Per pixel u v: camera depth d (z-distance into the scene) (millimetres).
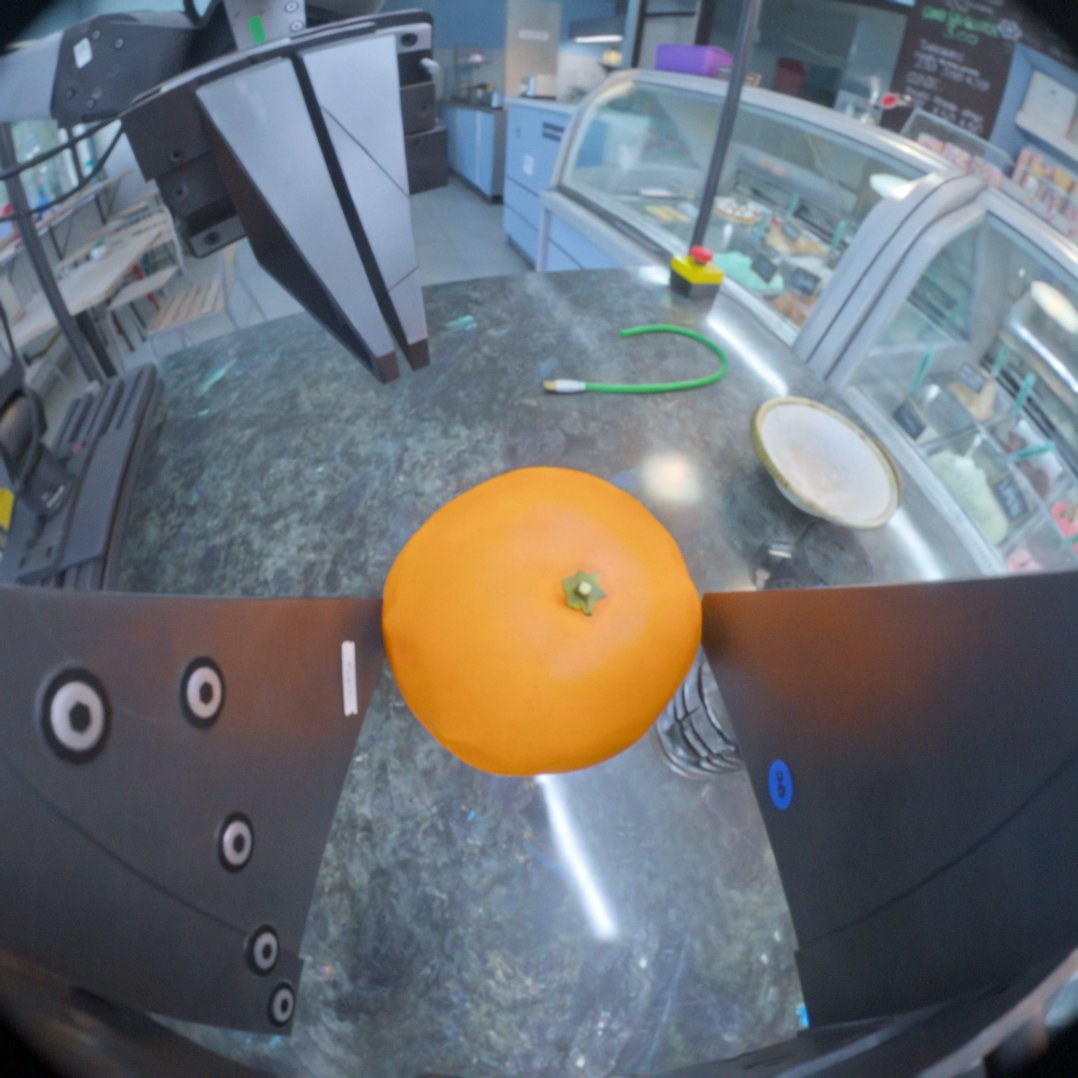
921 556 421
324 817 61
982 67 646
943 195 449
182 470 414
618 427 487
